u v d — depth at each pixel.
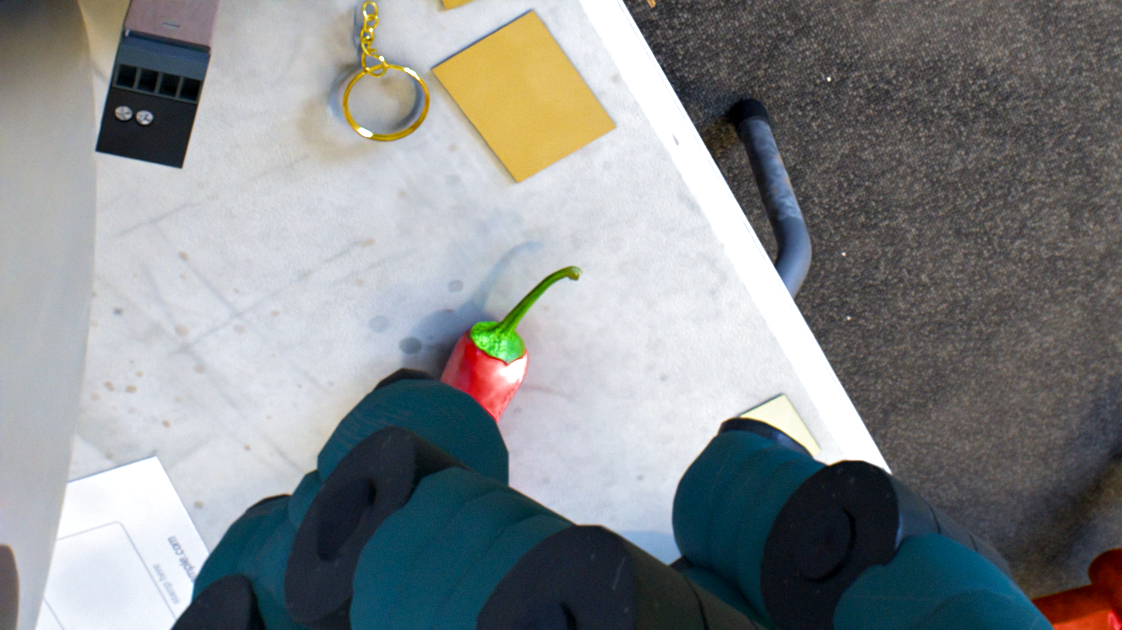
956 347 1.519
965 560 0.133
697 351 0.536
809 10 1.337
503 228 0.506
